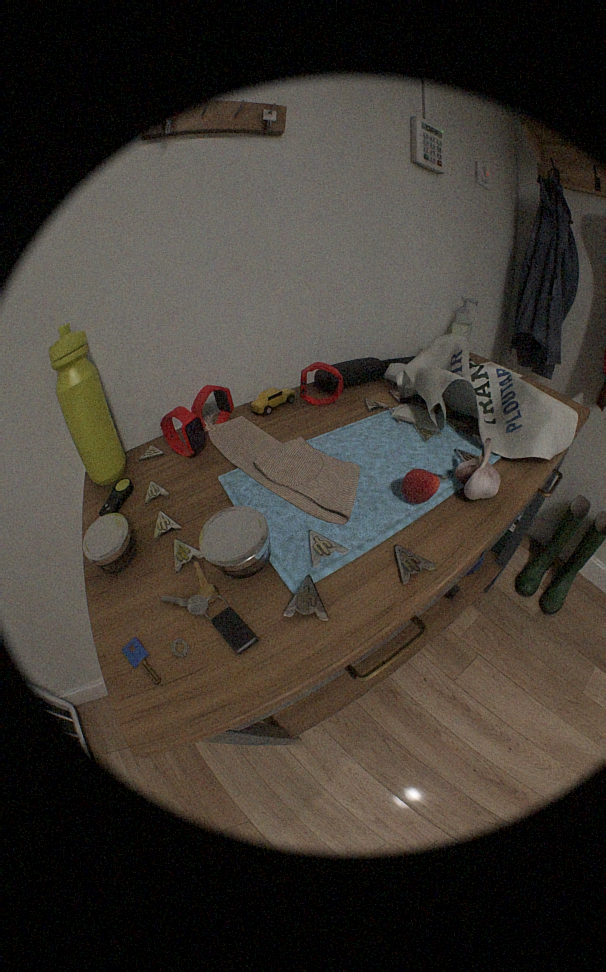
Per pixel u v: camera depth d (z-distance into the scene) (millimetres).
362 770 550
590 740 454
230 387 514
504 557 942
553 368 880
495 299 892
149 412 430
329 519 317
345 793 478
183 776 430
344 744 629
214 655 198
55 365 224
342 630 228
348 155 355
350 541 299
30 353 224
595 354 777
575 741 478
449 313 781
